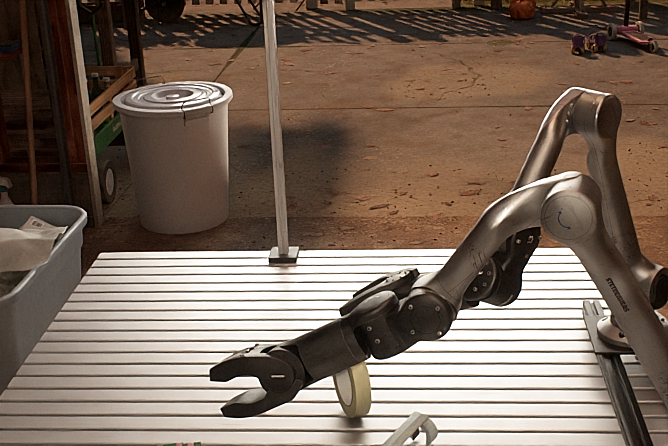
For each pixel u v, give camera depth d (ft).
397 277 5.079
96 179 14.680
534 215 4.085
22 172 14.598
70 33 13.776
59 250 10.362
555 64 22.818
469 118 19.186
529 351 5.928
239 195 15.802
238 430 5.301
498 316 6.331
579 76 21.750
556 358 5.827
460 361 5.840
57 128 13.870
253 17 29.492
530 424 5.222
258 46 25.820
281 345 4.540
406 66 23.208
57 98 13.909
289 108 20.332
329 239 14.060
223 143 14.367
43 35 13.415
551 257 7.114
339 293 6.721
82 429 5.366
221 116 14.172
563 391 5.500
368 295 5.037
